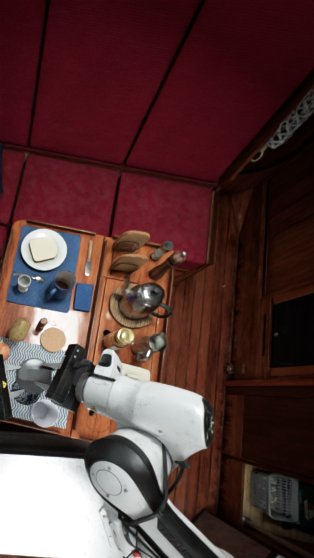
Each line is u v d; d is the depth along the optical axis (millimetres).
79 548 839
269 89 934
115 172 1284
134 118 1095
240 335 1528
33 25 918
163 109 1049
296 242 1347
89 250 869
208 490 1427
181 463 313
